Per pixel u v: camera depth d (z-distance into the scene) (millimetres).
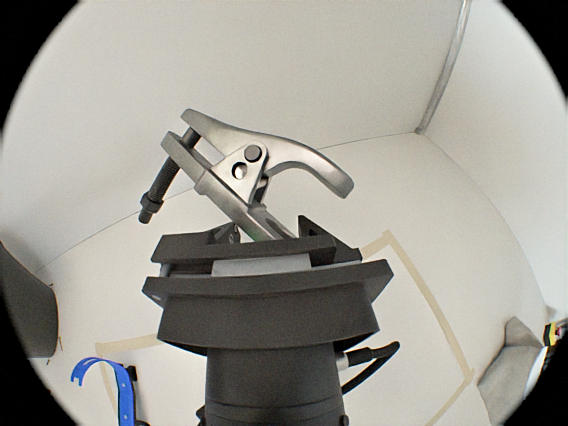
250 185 117
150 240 307
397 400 150
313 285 57
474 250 304
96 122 160
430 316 231
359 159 470
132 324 205
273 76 274
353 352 70
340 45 256
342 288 59
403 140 569
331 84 333
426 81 408
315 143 465
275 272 64
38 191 120
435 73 384
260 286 57
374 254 308
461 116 422
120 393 104
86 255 262
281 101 326
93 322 179
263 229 111
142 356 175
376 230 339
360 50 275
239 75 247
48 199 151
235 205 112
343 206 371
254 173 116
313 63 277
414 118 557
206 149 335
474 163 448
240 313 53
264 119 344
